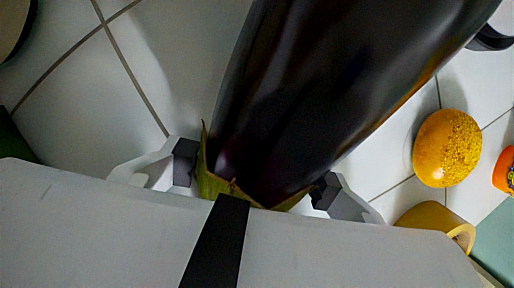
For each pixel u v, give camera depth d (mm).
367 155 159
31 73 72
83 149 102
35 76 74
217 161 84
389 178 175
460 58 145
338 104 62
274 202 93
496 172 219
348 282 54
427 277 65
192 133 120
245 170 80
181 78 106
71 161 101
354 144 82
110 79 93
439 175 152
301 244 58
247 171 80
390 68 54
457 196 217
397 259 67
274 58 57
